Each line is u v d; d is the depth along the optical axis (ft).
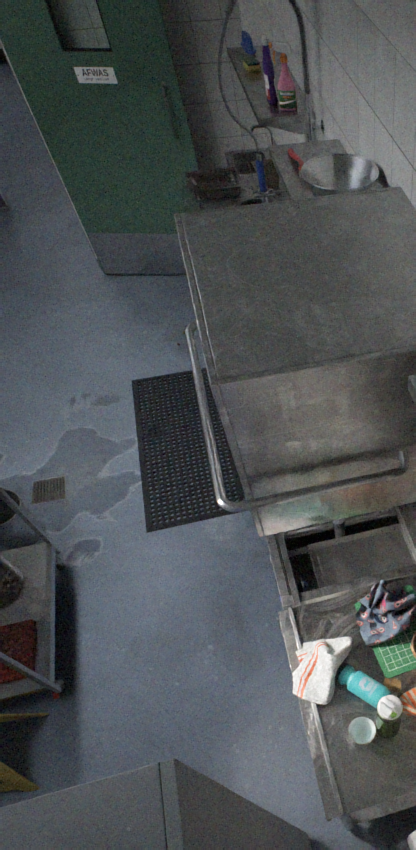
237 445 3.665
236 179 10.675
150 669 8.531
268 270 3.818
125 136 11.465
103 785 2.147
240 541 9.829
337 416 3.700
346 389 3.516
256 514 4.370
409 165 5.036
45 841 2.040
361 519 6.712
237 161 11.908
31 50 10.218
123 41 10.162
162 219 12.918
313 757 5.054
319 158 5.844
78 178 12.125
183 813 2.136
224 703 8.274
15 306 13.314
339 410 3.658
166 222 12.979
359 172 6.559
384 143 5.515
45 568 8.697
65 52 10.268
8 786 7.349
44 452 10.853
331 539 6.699
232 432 3.553
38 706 8.187
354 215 4.241
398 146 5.179
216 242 3.994
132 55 10.342
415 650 5.351
